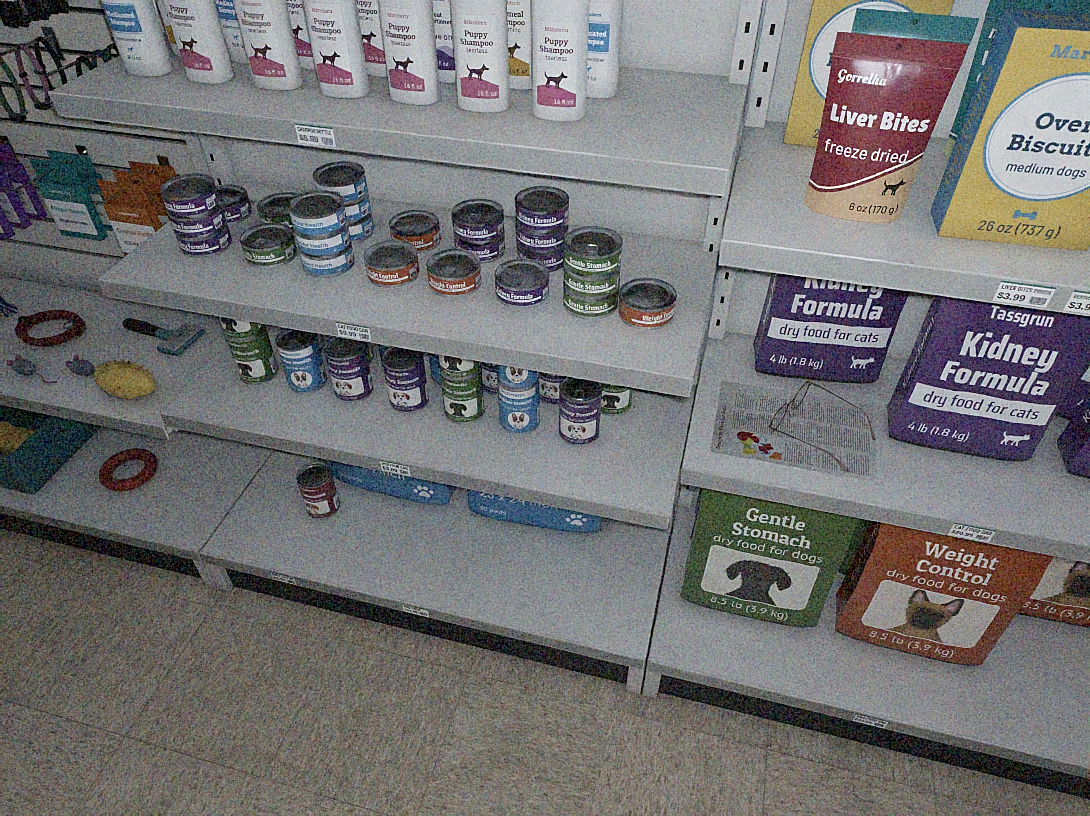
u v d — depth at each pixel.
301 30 1.144
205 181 1.293
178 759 1.499
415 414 1.473
